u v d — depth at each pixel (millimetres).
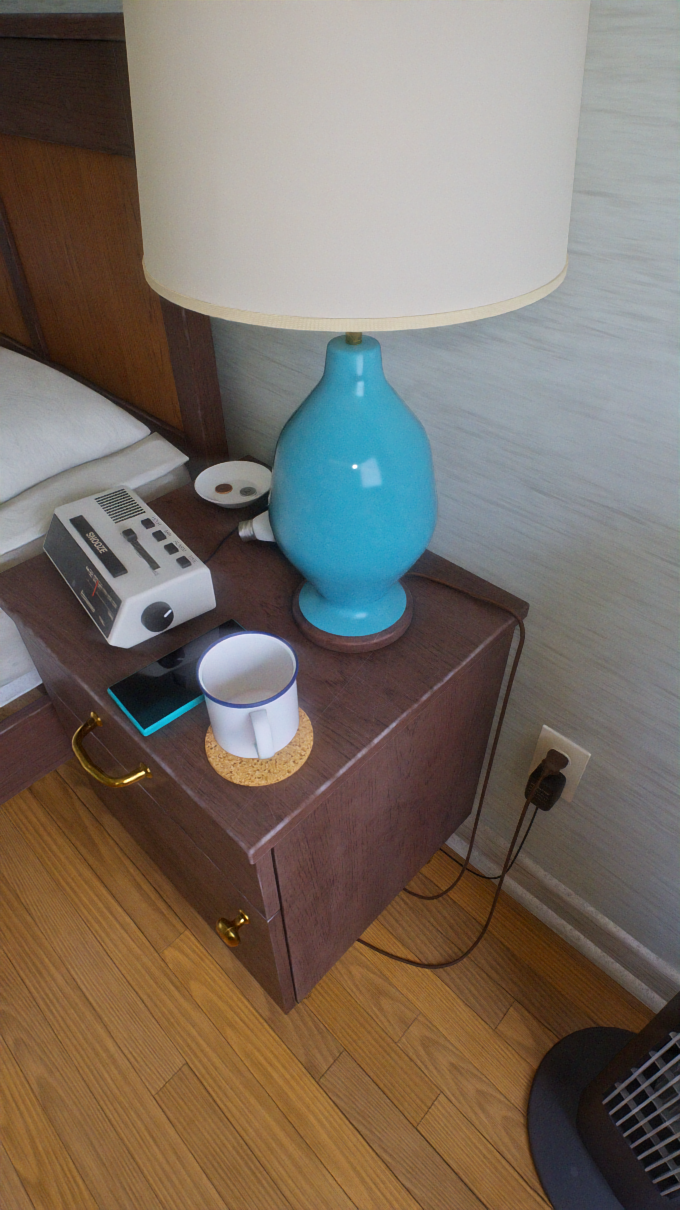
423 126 331
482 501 772
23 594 771
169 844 840
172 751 606
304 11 305
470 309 391
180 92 349
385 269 367
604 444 629
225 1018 993
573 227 553
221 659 601
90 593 710
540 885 1073
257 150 343
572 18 348
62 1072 944
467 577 786
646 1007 999
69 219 987
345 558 590
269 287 380
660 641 695
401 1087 928
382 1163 867
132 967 1047
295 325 387
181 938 1079
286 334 867
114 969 1045
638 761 803
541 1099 900
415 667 680
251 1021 990
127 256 928
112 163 848
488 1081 932
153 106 369
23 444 915
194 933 1085
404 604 724
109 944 1073
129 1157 874
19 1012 1002
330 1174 859
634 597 691
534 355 635
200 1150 879
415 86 321
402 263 366
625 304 554
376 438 549
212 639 699
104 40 734
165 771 595
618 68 478
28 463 916
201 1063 951
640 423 595
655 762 784
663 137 479
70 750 1102
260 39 316
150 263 440
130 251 917
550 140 372
